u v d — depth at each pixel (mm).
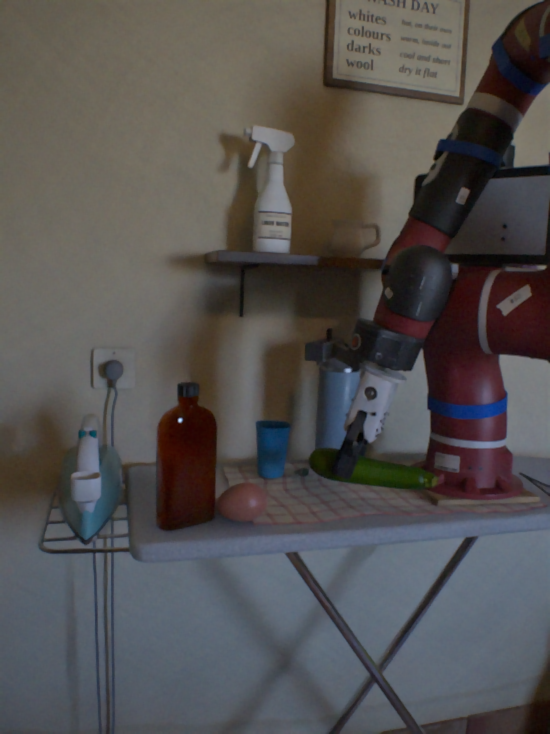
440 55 1285
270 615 1386
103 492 924
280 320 1290
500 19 1322
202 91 1180
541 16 795
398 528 918
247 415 1301
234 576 1348
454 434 1042
